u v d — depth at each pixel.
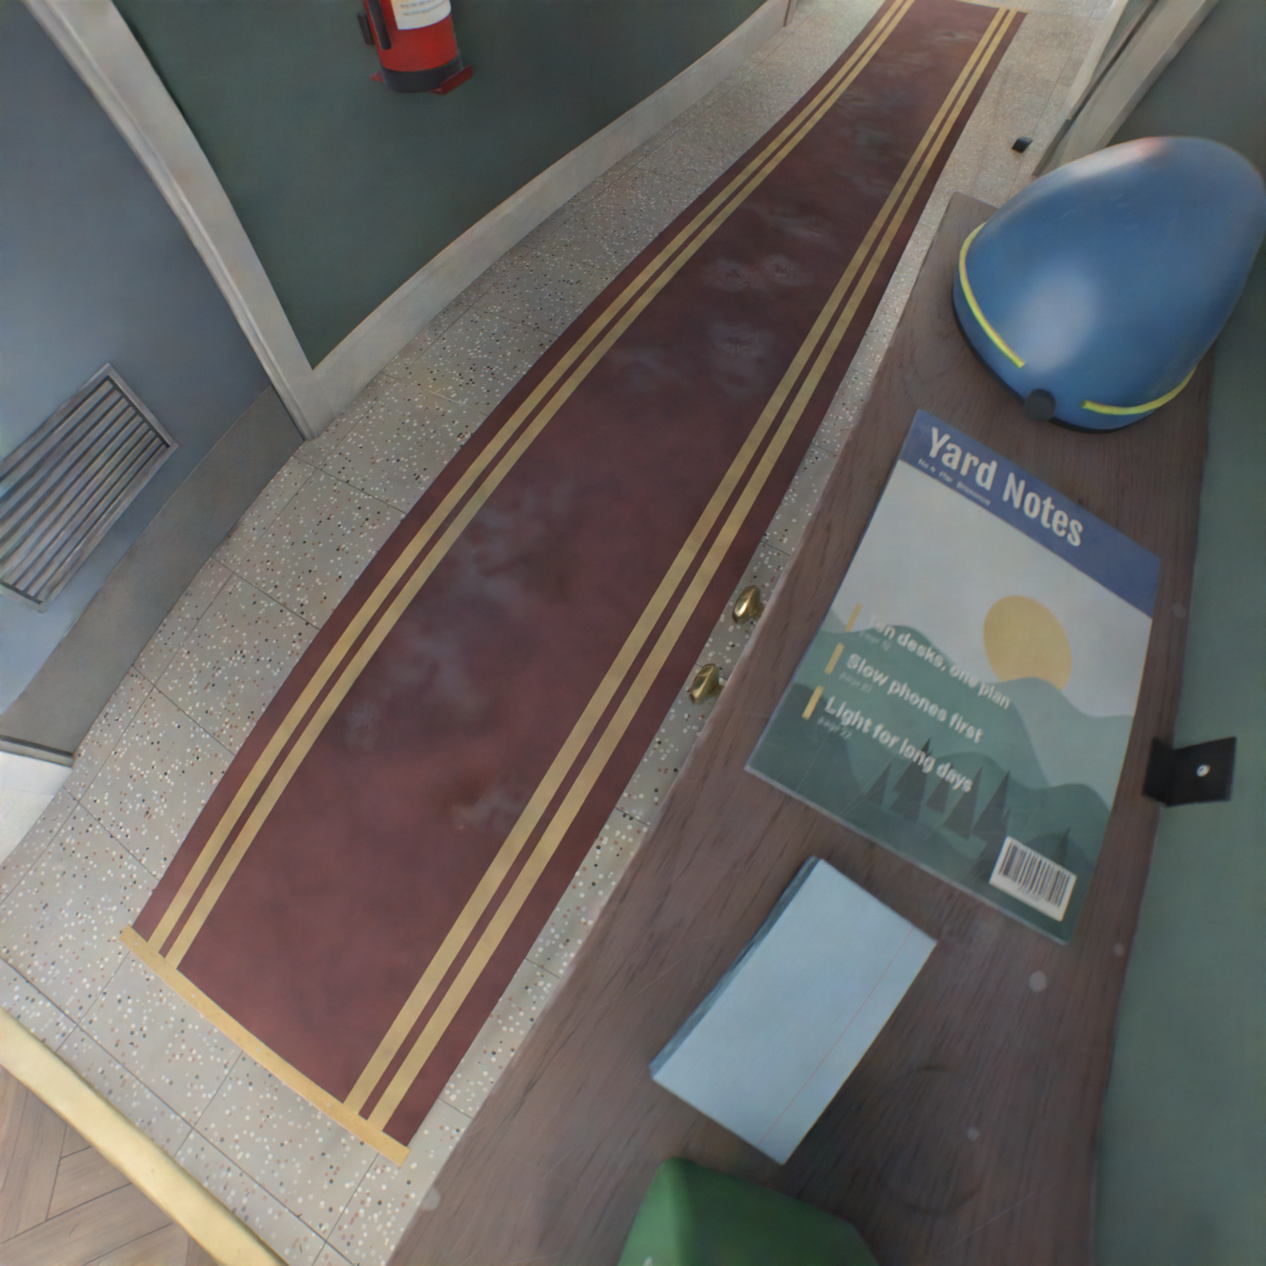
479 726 1.132
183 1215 0.811
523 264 1.608
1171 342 0.338
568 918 1.015
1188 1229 0.211
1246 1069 0.213
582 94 1.493
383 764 1.103
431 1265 0.224
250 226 0.919
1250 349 0.415
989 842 0.292
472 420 1.390
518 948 0.991
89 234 0.721
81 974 0.938
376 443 1.369
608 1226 0.230
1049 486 0.377
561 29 1.283
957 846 0.292
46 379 0.757
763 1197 0.223
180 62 0.720
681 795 0.309
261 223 0.935
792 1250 0.190
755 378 1.440
